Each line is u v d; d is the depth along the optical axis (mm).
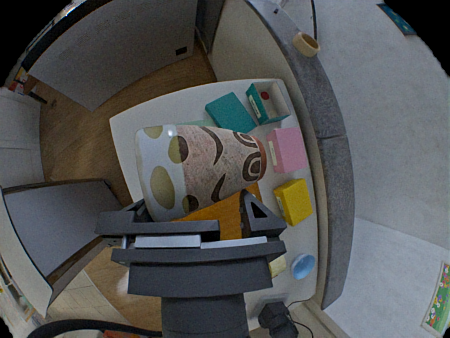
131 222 75
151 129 90
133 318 1136
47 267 183
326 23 409
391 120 516
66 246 304
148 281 60
